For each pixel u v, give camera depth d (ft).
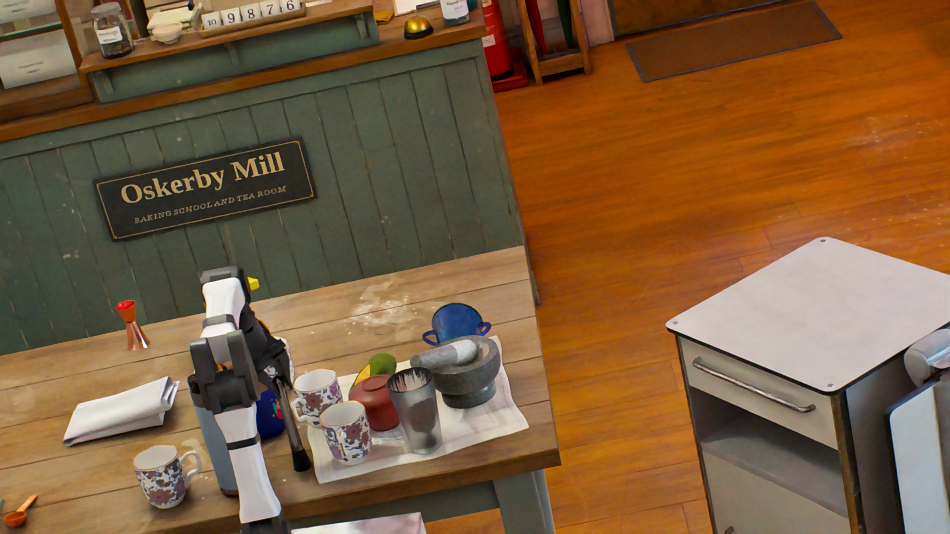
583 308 18.634
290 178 18.164
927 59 22.520
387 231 18.495
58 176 18.085
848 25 24.086
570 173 21.704
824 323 11.502
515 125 23.405
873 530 11.366
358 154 18.135
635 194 20.805
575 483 15.827
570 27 24.322
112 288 18.618
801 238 19.003
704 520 14.952
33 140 17.875
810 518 11.605
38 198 18.172
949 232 18.450
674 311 18.181
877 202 19.371
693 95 23.057
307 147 18.079
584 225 20.361
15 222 18.273
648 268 19.120
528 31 24.140
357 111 17.946
